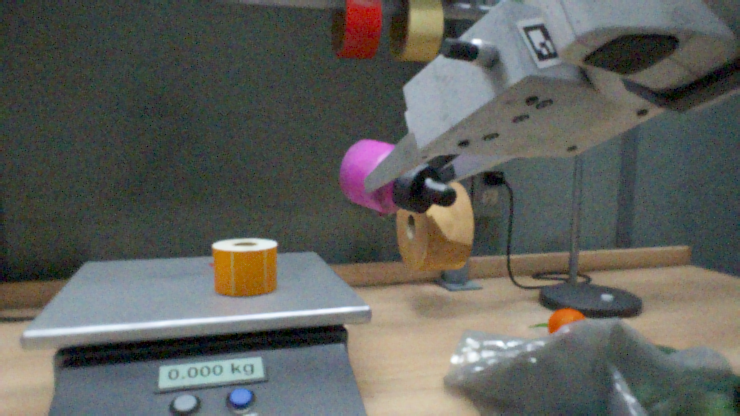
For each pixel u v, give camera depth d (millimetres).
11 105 907
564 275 1161
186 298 607
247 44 998
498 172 1081
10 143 913
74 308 567
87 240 962
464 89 270
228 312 560
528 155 345
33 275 944
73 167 943
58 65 919
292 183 1049
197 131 991
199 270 735
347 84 1056
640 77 222
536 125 296
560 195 1214
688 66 215
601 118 307
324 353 566
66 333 506
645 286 1079
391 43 870
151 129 970
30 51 906
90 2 921
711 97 230
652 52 207
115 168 961
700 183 1317
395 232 1117
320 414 498
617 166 1246
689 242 1328
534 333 808
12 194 922
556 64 252
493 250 1184
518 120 282
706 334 812
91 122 942
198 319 540
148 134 969
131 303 586
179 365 526
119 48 941
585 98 274
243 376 523
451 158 1039
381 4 811
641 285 1087
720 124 1313
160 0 950
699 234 1333
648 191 1278
